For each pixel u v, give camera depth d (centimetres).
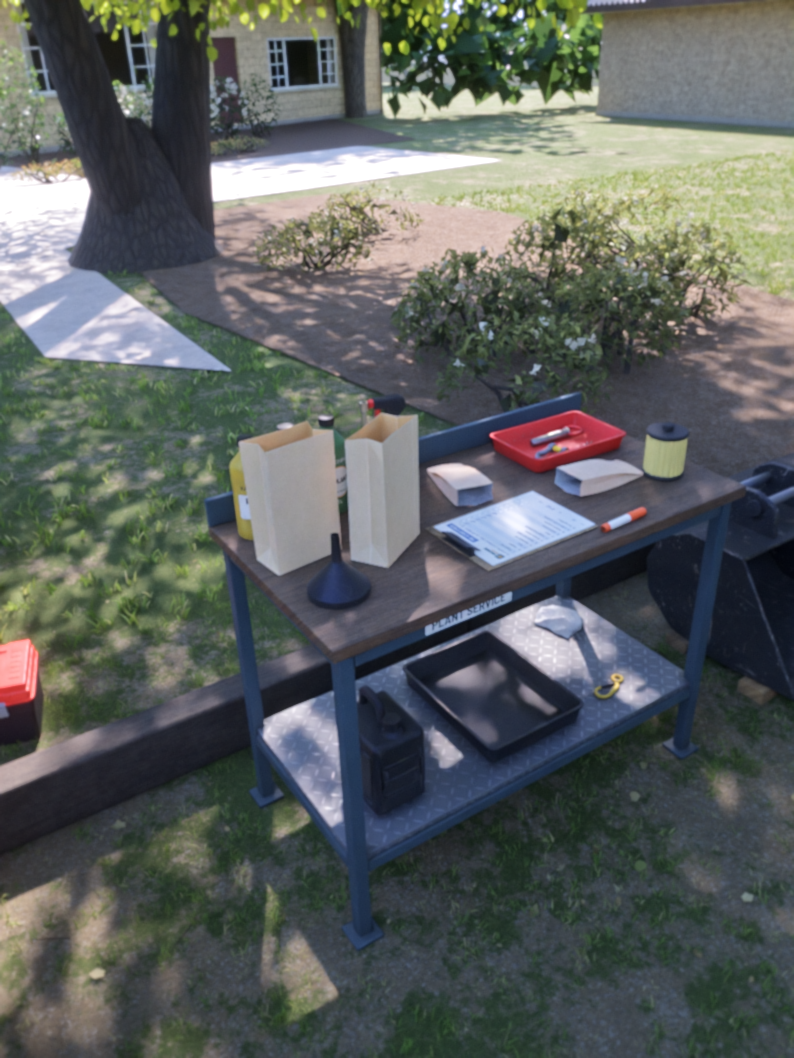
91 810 238.9
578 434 239.6
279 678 258.4
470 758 218.4
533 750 220.2
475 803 207.8
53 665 298.3
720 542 220.0
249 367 575.1
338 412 492.5
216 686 256.0
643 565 337.7
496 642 253.0
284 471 174.8
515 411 241.7
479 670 248.5
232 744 257.3
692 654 237.7
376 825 200.6
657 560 294.2
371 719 201.4
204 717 247.6
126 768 239.7
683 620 292.1
